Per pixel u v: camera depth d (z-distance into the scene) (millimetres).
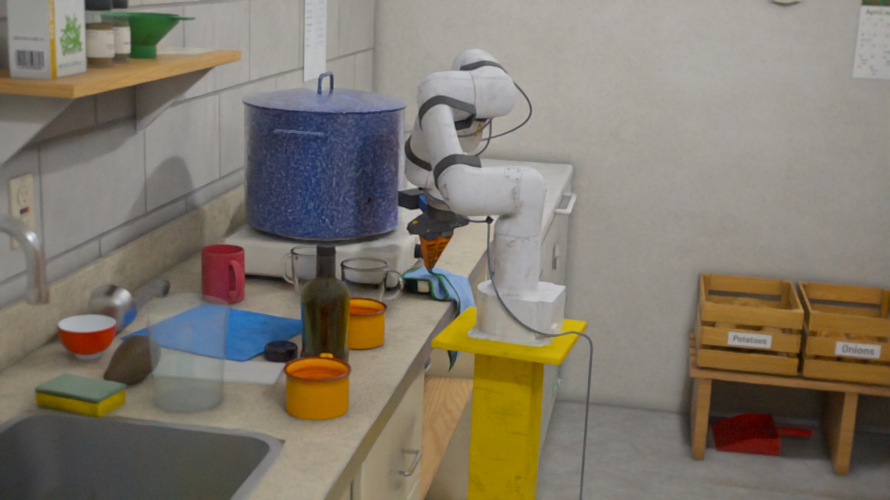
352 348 2018
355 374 1903
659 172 4064
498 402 2017
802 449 3962
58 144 2013
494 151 4151
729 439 4014
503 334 1974
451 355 2455
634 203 4104
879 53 3845
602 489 3600
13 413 1691
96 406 1681
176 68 1995
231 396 1789
